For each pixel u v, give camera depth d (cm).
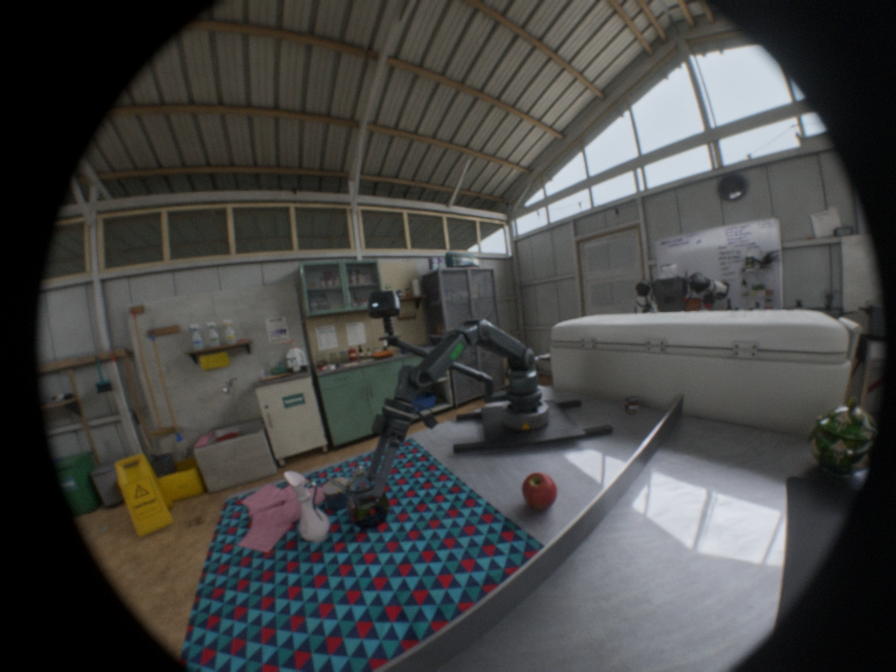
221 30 104.3
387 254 320.3
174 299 195.9
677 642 18.8
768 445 45.5
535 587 30.0
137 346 177.9
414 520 46.7
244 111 168.9
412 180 341.7
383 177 315.5
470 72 208.5
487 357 357.5
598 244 322.8
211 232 274.4
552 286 396.1
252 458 199.3
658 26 163.8
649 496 42.9
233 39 116.7
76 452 143.1
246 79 150.3
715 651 16.3
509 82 228.0
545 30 176.5
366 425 262.5
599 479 51.0
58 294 133.1
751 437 50.4
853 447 26.5
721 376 61.7
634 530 36.4
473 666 21.4
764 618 16.9
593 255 332.1
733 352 58.8
